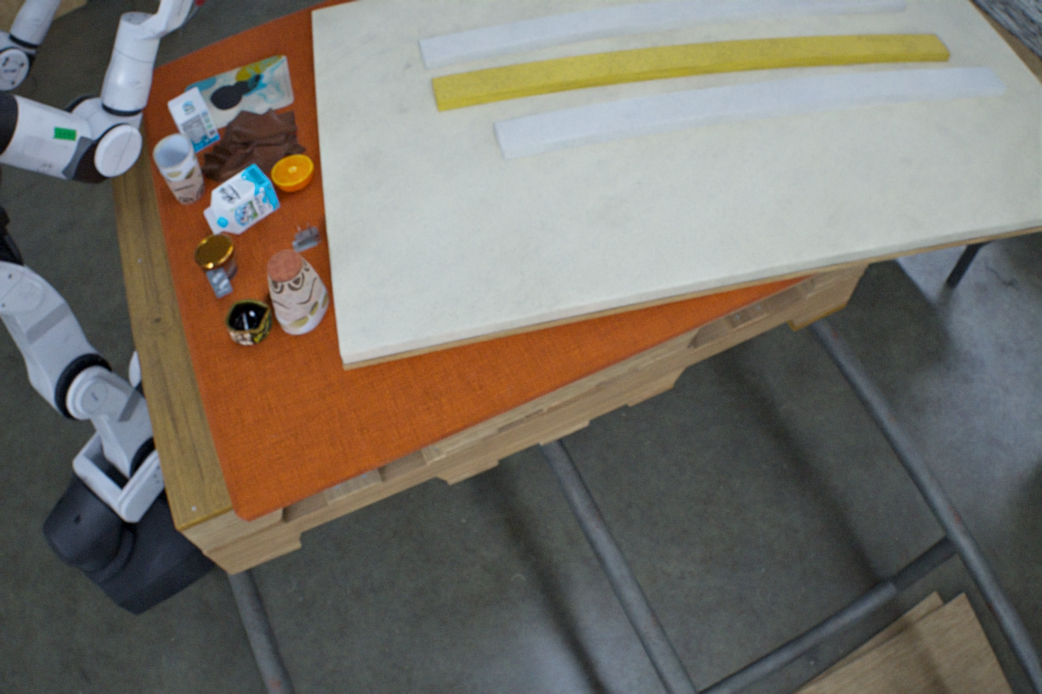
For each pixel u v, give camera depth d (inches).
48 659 67.07
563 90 51.84
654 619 46.55
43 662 66.87
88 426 80.71
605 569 48.55
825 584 69.89
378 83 53.18
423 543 73.63
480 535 73.90
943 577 69.20
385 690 66.58
